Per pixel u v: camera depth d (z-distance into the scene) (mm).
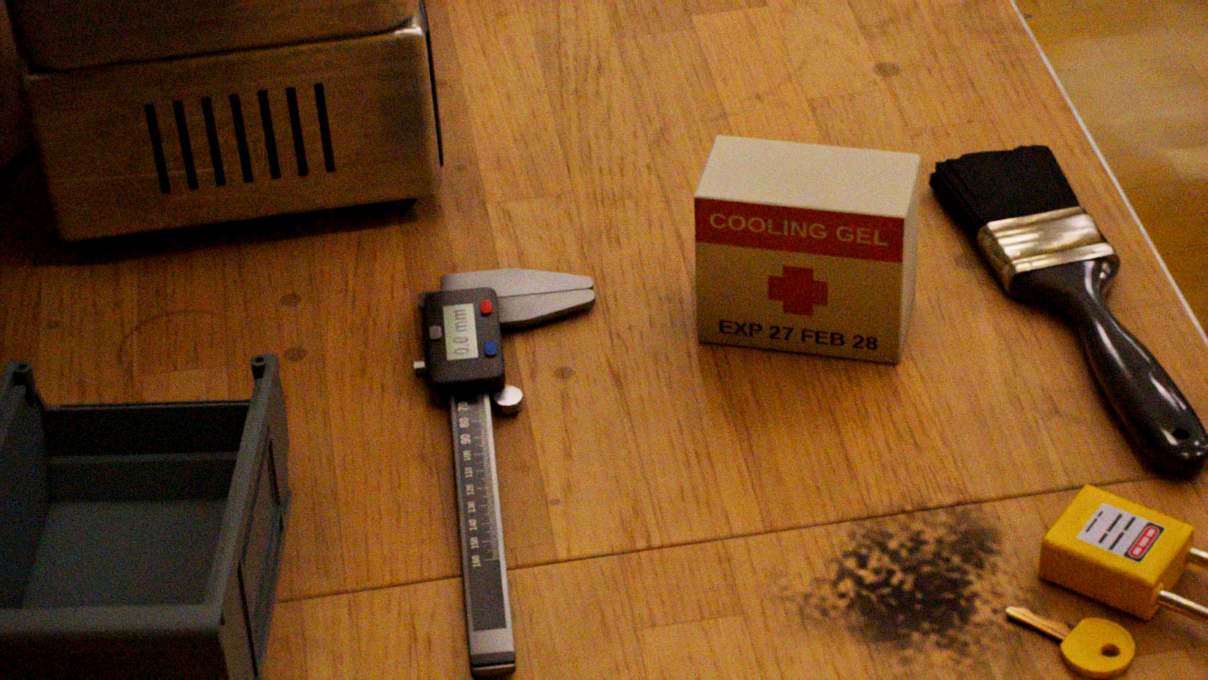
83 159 1010
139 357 994
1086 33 2763
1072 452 918
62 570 892
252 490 825
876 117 1106
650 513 903
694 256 1029
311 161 1028
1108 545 848
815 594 865
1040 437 925
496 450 936
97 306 1023
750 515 899
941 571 870
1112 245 998
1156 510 890
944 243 1027
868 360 966
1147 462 911
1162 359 959
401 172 1039
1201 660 830
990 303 993
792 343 970
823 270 942
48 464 921
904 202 924
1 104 1154
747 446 930
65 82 986
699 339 981
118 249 1055
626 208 1060
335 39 995
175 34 979
